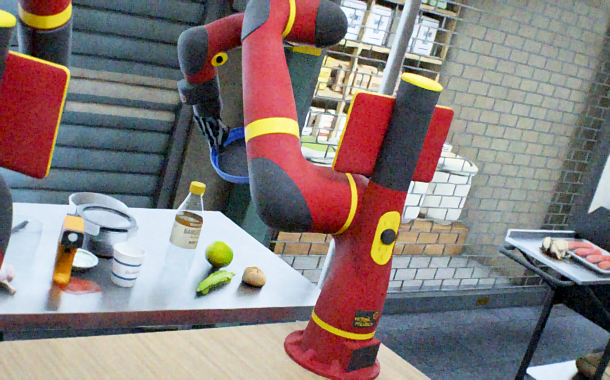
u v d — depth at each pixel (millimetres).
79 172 3619
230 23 2334
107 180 3700
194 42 2278
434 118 1885
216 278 2171
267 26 1896
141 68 3596
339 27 2000
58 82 1254
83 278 1995
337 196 1844
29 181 3495
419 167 1914
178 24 3621
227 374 1773
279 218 1804
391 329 4844
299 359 1901
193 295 2083
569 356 5174
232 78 3793
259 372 1819
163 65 3662
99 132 3598
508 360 4876
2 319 1742
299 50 3726
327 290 1905
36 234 2143
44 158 1284
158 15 3547
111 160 3675
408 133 1801
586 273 3671
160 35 3583
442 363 4608
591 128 5541
